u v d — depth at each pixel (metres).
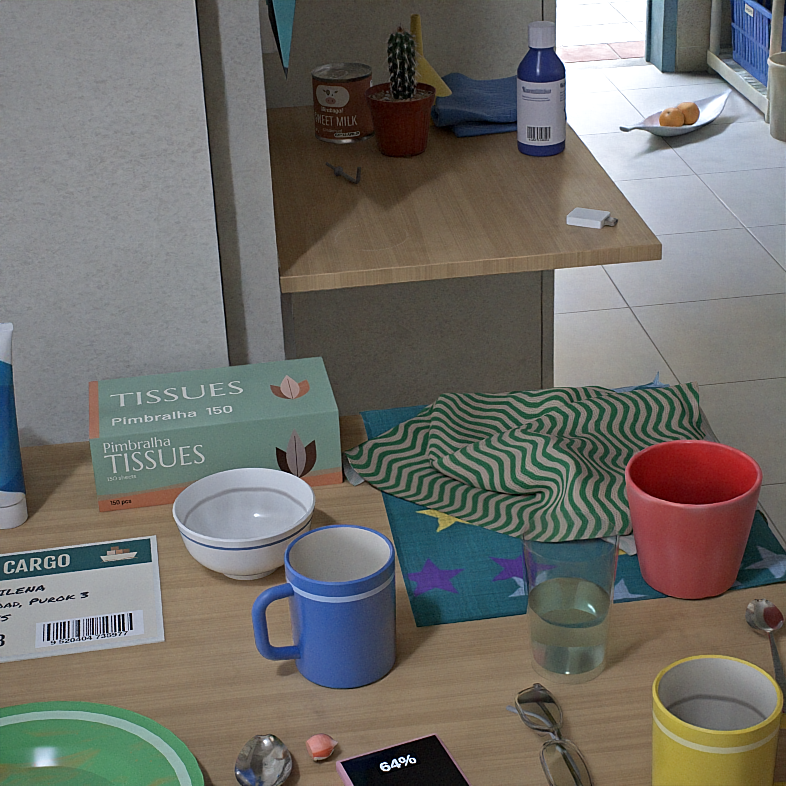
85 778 1.125
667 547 1.267
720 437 3.056
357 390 2.363
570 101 4.977
